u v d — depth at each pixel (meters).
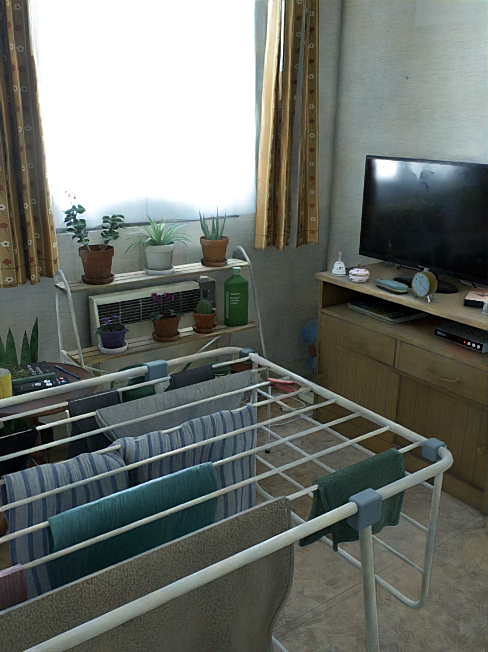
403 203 2.628
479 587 1.976
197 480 0.833
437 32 2.624
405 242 2.655
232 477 1.011
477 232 2.372
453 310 2.292
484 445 2.290
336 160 3.217
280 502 0.768
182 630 0.704
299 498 2.422
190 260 2.895
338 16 3.016
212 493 0.788
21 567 0.655
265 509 0.756
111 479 0.867
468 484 2.365
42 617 0.605
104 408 1.005
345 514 0.752
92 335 2.659
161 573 0.677
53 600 0.612
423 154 2.786
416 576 2.019
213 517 0.860
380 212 2.736
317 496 0.828
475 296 2.373
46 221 2.268
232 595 0.730
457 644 1.761
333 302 2.885
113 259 2.670
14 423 2.457
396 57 2.811
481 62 2.491
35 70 2.065
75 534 0.736
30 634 0.598
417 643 1.762
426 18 2.654
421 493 2.465
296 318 3.381
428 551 0.977
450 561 2.090
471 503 2.380
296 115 2.759
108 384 2.703
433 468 0.845
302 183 2.872
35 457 2.062
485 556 2.116
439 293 2.511
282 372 1.162
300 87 2.707
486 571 2.046
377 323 2.648
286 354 3.409
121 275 2.390
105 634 0.651
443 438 2.437
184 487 0.823
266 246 2.877
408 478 0.819
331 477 0.823
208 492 0.842
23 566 0.657
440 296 2.469
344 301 2.926
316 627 1.813
